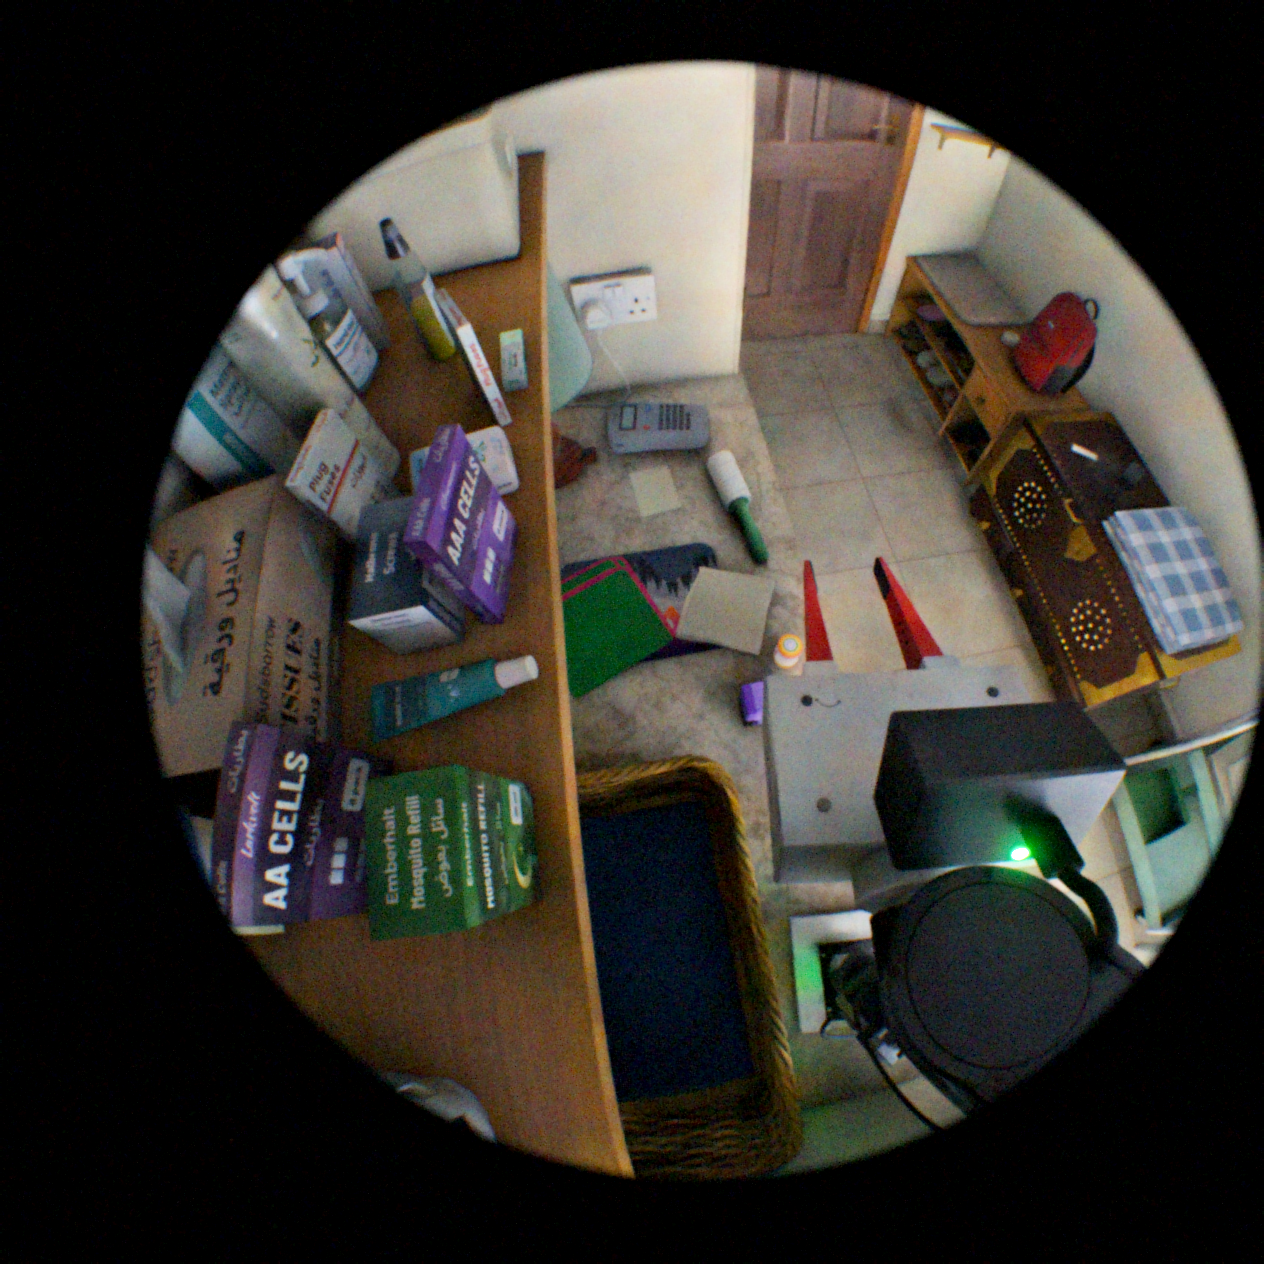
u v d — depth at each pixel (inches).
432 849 6.86
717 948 24.70
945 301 75.91
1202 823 54.27
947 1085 14.35
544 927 9.52
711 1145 18.27
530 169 23.11
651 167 26.49
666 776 24.61
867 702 9.45
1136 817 55.26
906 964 4.70
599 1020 9.27
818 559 75.69
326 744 8.67
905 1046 4.98
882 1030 18.56
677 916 25.36
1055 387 65.14
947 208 74.77
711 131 24.98
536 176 22.63
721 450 38.86
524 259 18.98
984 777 5.17
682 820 27.33
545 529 13.39
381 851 6.82
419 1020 8.68
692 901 25.66
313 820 8.15
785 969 24.70
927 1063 4.06
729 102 23.41
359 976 8.96
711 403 40.97
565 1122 7.96
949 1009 4.30
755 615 32.15
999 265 78.06
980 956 4.54
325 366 10.80
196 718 8.10
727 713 30.35
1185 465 53.80
